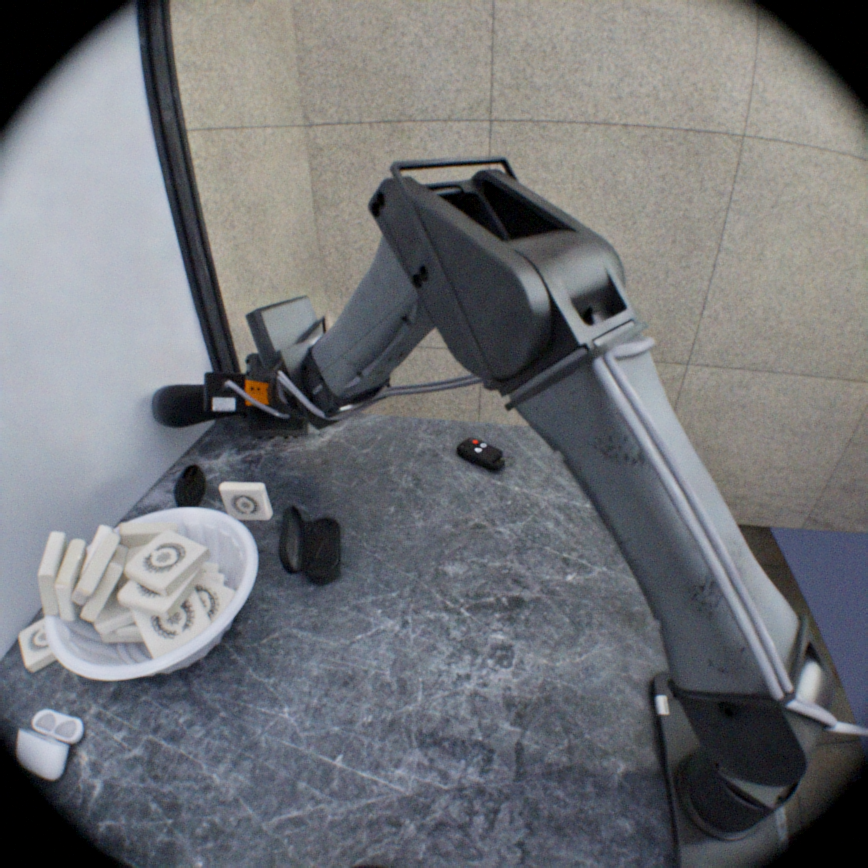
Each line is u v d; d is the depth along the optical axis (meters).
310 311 0.477
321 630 0.412
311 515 0.534
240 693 0.361
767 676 0.188
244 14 0.798
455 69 1.007
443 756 0.324
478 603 0.435
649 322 1.269
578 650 0.393
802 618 0.228
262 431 0.556
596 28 0.913
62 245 0.411
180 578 0.340
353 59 1.022
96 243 0.452
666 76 0.942
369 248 1.279
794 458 1.423
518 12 0.920
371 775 0.312
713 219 1.094
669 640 0.235
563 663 0.384
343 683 0.371
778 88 0.901
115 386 0.503
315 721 0.344
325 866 0.263
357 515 0.534
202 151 0.766
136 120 0.473
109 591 0.324
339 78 1.049
